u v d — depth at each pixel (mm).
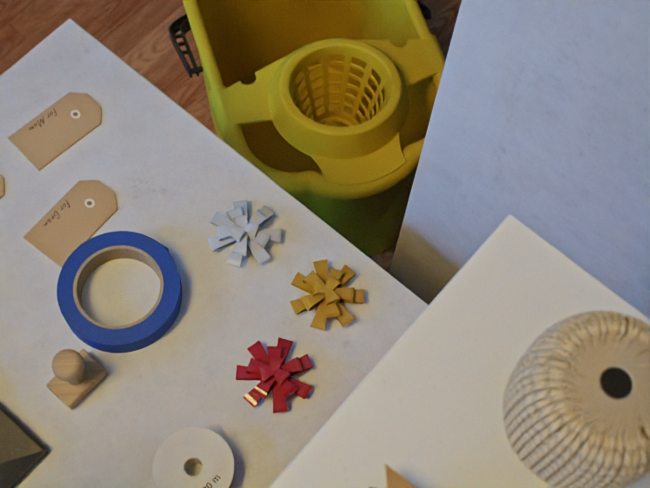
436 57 1455
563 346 439
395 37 1582
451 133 858
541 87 725
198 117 1896
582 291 526
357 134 1350
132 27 1968
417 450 490
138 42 1955
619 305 524
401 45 1564
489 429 496
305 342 953
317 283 950
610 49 646
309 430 921
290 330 957
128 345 925
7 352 938
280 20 1786
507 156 824
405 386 502
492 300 522
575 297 525
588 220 810
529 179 826
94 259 956
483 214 924
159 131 1035
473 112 811
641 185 728
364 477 484
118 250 960
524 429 449
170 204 1004
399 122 1395
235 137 1391
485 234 949
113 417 918
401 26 1542
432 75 1445
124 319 955
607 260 834
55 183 1007
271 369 917
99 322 953
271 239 980
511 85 749
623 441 424
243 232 968
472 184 897
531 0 665
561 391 431
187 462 889
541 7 663
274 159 1848
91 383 913
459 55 767
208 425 919
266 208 993
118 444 909
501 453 491
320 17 1807
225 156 1027
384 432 493
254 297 969
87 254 952
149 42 1956
